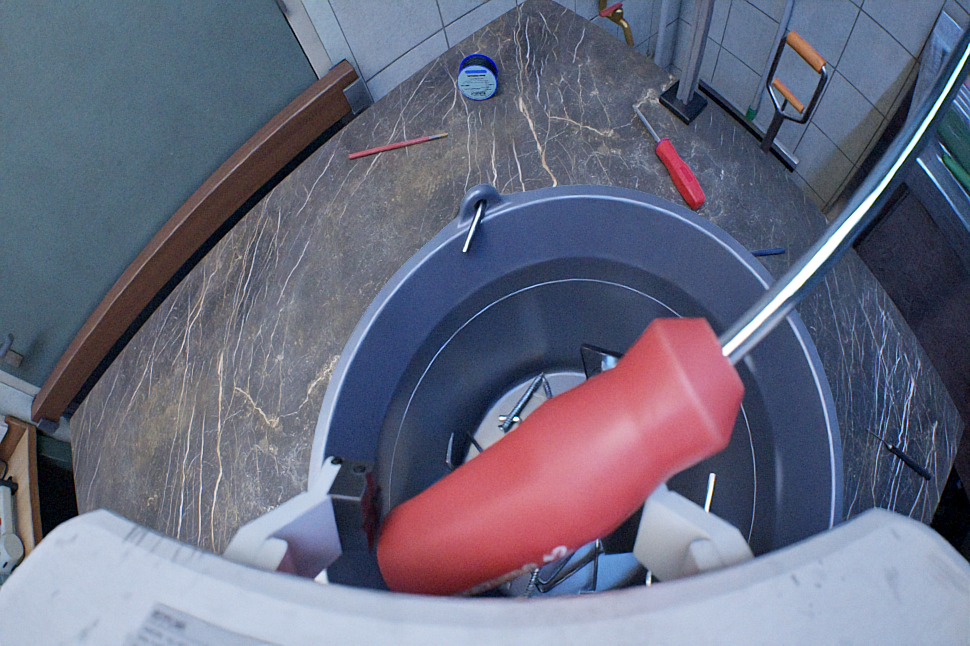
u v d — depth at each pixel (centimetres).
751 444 20.3
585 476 6.5
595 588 30.7
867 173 68.9
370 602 5.3
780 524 15.6
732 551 5.8
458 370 32.5
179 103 53.3
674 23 115.2
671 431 5.8
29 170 39.9
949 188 24.3
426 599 5.4
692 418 5.6
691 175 43.6
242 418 49.6
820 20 64.8
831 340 32.9
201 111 56.8
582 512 6.5
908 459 23.0
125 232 59.7
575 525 6.6
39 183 42.4
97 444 55.9
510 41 64.6
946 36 29.0
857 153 73.3
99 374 72.8
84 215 51.8
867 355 30.3
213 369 54.1
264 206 64.2
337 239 56.7
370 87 74.1
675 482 32.3
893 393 27.2
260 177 67.4
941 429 21.9
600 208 23.2
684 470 30.6
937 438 21.9
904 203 33.0
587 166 50.6
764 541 16.4
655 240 22.7
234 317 56.7
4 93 30.6
